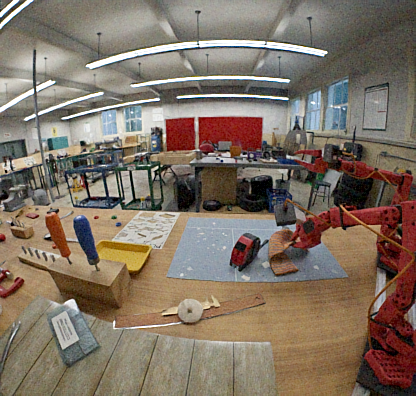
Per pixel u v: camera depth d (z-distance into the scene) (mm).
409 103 1541
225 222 658
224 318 299
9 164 3509
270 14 2096
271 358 216
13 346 174
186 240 551
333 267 392
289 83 6107
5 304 249
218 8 2080
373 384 116
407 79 1437
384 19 1202
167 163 4010
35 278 349
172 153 5008
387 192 2322
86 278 296
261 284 374
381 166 2446
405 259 134
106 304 316
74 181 4154
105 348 227
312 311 288
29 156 4240
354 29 1801
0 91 3094
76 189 4174
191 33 2952
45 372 158
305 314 285
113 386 170
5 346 164
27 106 5489
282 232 460
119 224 640
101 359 207
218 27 2711
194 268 431
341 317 258
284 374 188
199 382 189
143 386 178
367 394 110
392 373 109
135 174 5887
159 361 219
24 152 6233
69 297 317
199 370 207
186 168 6562
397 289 139
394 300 141
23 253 415
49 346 202
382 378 113
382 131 2301
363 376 133
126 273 350
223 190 2752
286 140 5748
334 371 170
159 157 3974
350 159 2947
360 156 2944
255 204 2468
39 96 4836
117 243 496
